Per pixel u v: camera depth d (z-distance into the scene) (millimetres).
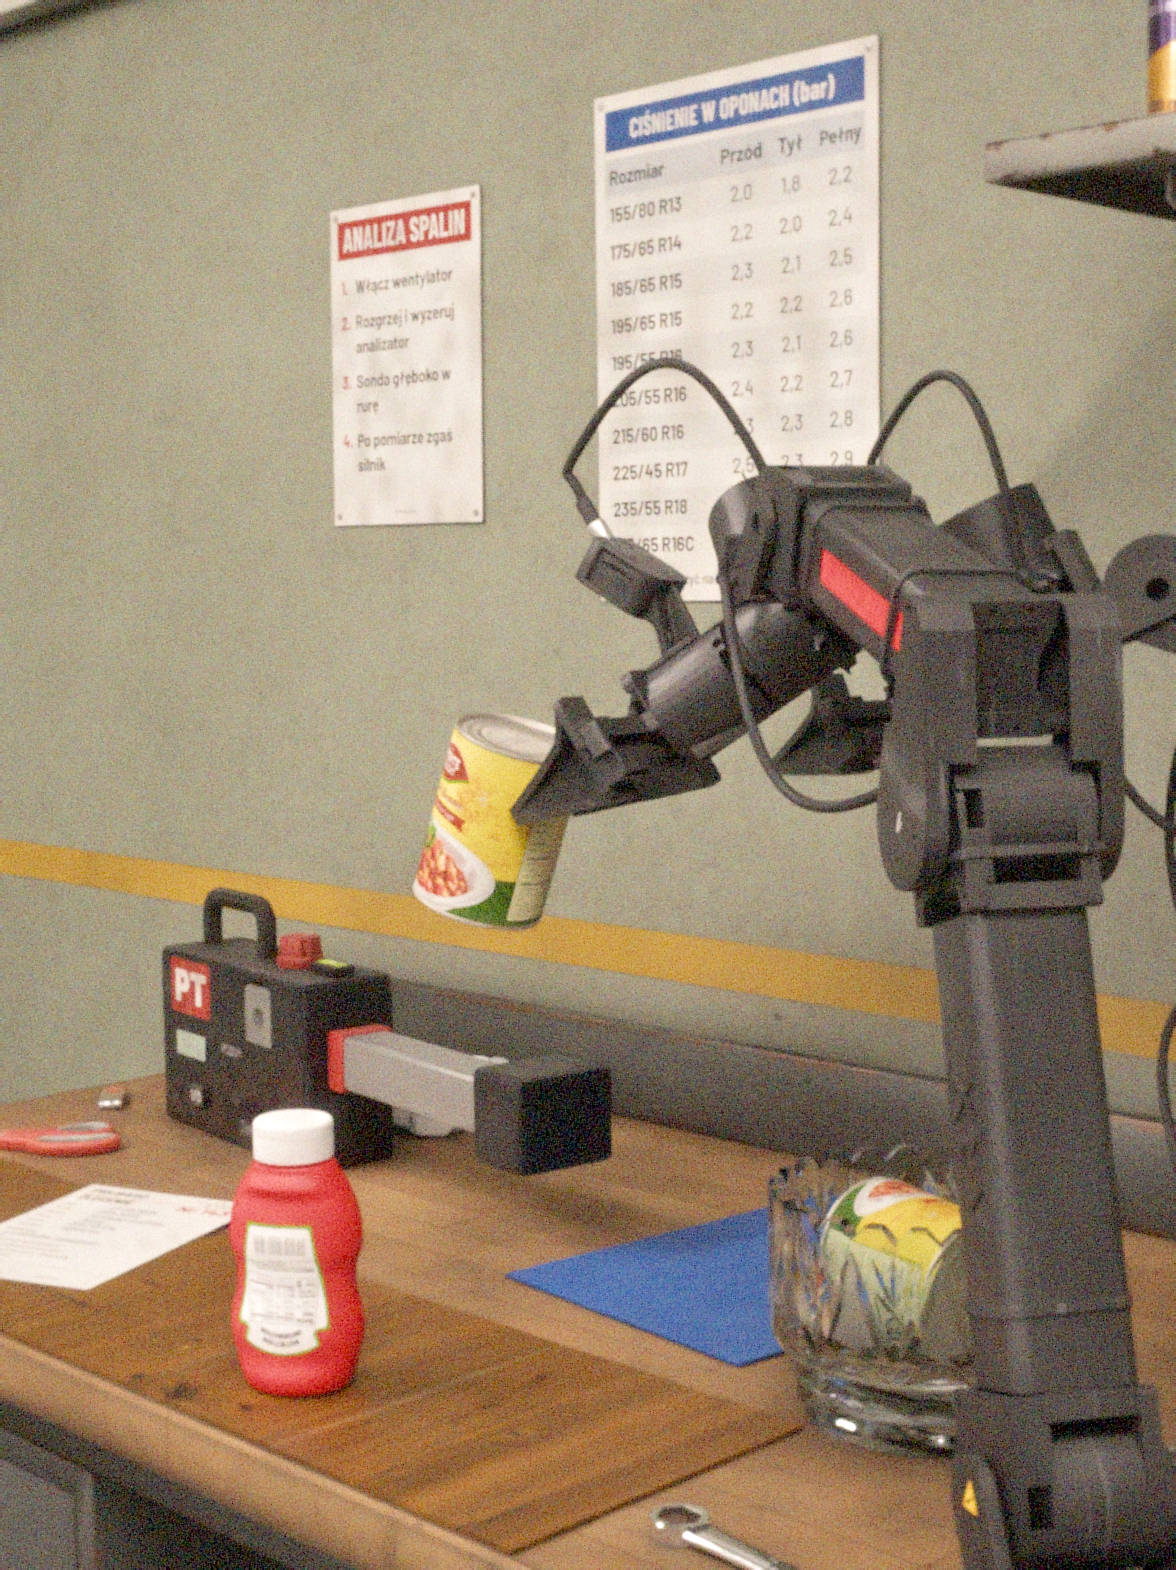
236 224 2235
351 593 2149
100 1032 2516
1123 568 1205
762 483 1113
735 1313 1384
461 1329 1360
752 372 1773
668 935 1883
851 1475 1140
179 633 2354
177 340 2320
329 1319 1243
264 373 2220
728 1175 1717
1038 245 1583
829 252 1710
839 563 1016
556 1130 1513
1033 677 901
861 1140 1723
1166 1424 1204
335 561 2162
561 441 1933
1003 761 889
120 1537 1399
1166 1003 1552
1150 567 1193
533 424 1956
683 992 1877
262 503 2237
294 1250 1238
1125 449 1545
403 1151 1799
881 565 962
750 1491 1121
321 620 2184
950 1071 898
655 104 1825
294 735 2227
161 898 2412
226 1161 1773
